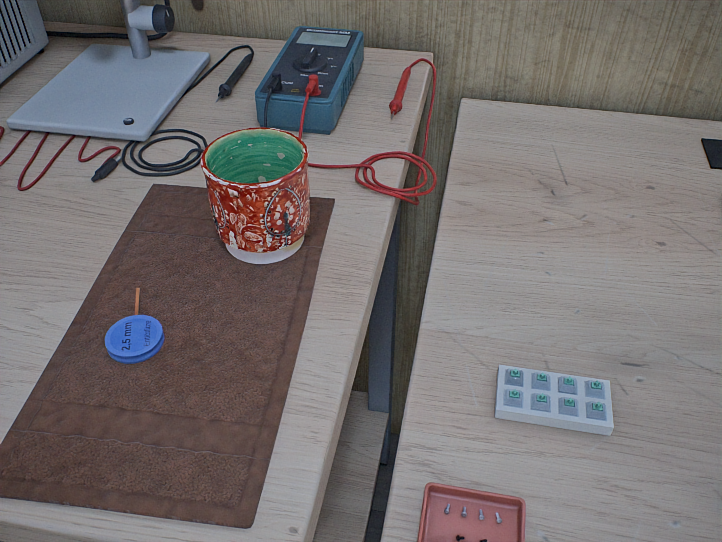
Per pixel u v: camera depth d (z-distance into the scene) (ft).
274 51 2.974
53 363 1.682
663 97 2.936
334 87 2.452
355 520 3.782
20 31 2.813
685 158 2.706
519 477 1.684
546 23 2.829
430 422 1.803
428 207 3.546
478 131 2.860
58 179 2.278
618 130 2.861
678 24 2.733
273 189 1.758
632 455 1.728
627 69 2.888
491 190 2.556
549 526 1.591
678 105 2.946
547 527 1.589
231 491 1.428
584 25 2.805
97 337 1.744
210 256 1.970
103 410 1.579
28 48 2.858
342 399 1.635
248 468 1.467
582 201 2.504
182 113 2.590
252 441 1.516
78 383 1.636
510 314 2.089
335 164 2.335
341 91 2.492
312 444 1.526
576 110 2.983
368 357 4.401
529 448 1.744
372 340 3.894
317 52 2.659
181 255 1.974
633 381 1.899
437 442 1.758
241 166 1.985
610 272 2.224
